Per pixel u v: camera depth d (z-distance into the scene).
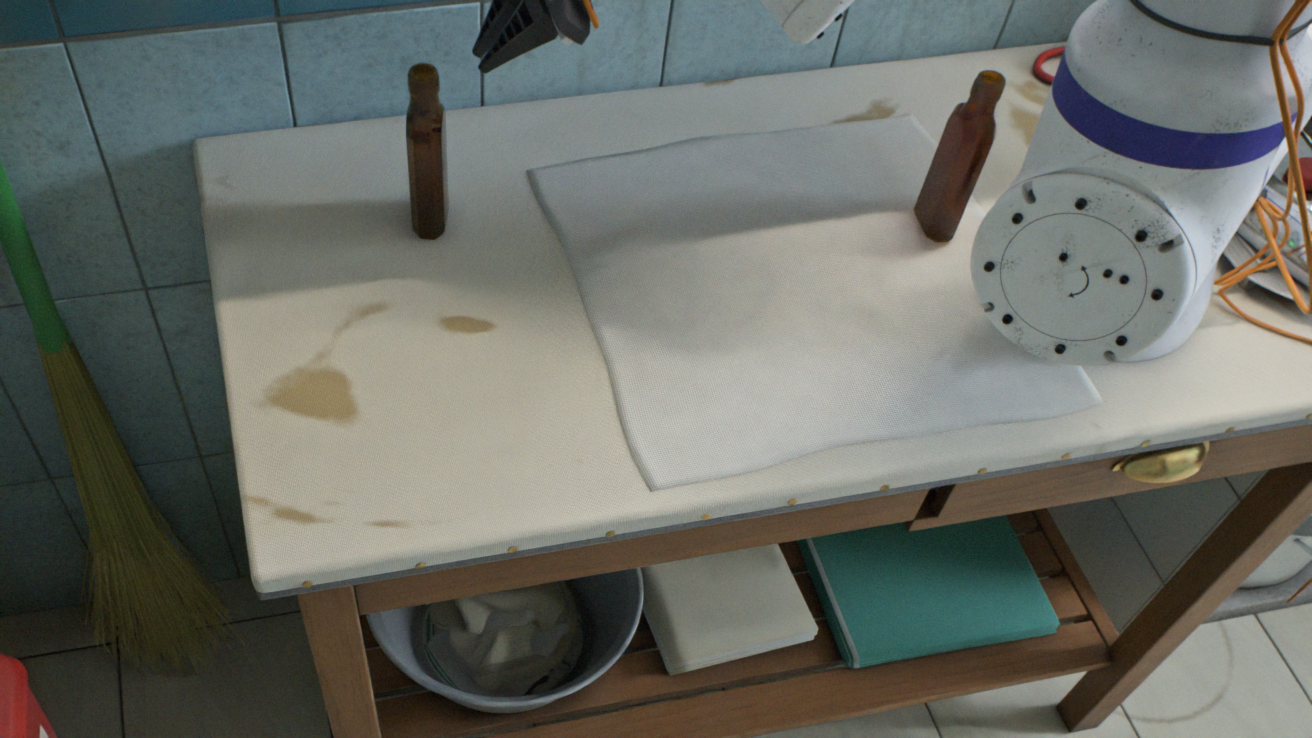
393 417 1.029
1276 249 0.983
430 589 1.076
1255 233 1.145
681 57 1.271
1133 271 0.820
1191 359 1.098
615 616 1.571
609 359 1.072
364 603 1.071
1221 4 0.700
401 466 1.001
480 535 0.966
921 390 1.065
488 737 1.560
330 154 1.208
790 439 1.030
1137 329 0.849
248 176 1.187
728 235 1.164
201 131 1.219
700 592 1.650
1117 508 1.776
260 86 1.192
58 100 1.157
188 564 1.630
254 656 1.822
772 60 1.300
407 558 0.959
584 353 1.076
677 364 1.071
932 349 1.092
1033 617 1.662
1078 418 1.055
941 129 1.264
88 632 1.835
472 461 1.006
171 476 1.654
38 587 1.799
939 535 1.733
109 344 1.430
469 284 1.117
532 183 1.194
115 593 1.620
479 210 1.172
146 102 1.179
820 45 1.297
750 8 1.240
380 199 1.175
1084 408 1.060
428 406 1.037
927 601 1.671
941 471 1.028
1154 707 1.829
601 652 1.558
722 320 1.102
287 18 1.140
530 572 1.090
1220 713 1.827
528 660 1.571
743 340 1.090
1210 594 1.465
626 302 1.111
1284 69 0.734
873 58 1.327
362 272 1.121
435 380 1.053
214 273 1.115
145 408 1.533
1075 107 0.786
